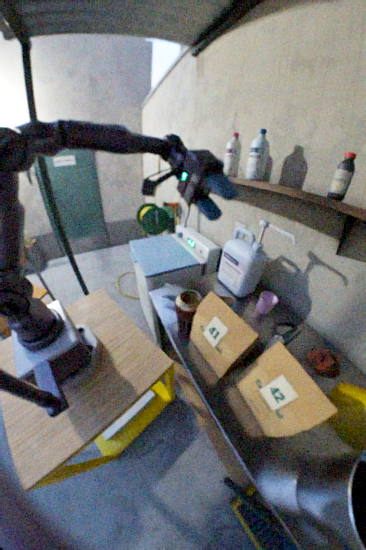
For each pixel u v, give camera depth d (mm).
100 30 355
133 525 327
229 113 627
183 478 541
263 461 218
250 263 561
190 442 707
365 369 364
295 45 261
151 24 383
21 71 777
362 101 217
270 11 235
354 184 325
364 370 367
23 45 254
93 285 1839
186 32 456
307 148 407
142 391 386
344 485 95
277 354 274
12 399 277
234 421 295
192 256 992
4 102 874
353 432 213
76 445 242
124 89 1448
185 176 259
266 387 262
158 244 1106
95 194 2111
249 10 276
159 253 997
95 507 362
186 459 626
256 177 518
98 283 1880
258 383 282
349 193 346
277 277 679
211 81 629
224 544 270
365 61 157
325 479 128
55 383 239
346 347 429
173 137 255
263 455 228
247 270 580
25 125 133
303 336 504
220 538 294
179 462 611
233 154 572
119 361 453
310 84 301
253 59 398
